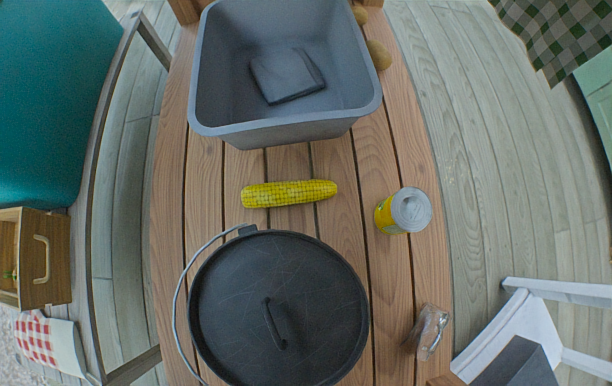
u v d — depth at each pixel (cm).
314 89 51.8
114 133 75.9
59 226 35.4
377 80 36.6
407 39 84.0
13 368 52.5
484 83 80.3
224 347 31.3
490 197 70.2
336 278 33.7
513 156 73.4
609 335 54.8
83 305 35.2
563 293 37.5
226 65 51.5
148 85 80.1
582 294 31.9
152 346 60.5
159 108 77.5
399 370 40.4
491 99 78.6
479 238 67.4
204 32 39.9
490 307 62.5
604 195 70.0
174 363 40.5
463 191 70.6
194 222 46.9
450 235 67.7
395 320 42.8
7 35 17.6
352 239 46.2
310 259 34.3
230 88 52.6
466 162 72.7
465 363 47.0
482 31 88.3
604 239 65.4
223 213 48.4
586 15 12.3
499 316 51.1
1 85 19.0
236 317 32.2
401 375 40.1
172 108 52.6
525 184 71.2
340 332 31.9
